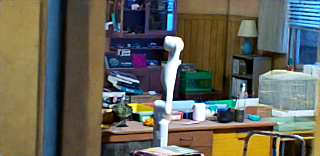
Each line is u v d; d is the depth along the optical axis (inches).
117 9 405.29
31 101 63.76
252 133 187.83
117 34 394.08
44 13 63.73
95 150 71.91
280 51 403.37
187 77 420.35
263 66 415.80
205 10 441.89
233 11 445.17
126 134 235.44
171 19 423.07
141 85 408.13
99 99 71.54
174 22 420.05
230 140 254.36
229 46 447.79
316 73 304.10
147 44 425.75
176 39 226.25
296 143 402.54
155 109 223.17
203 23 441.63
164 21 428.52
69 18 69.34
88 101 71.05
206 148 249.34
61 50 70.12
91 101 71.19
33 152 64.31
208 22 443.08
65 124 70.25
